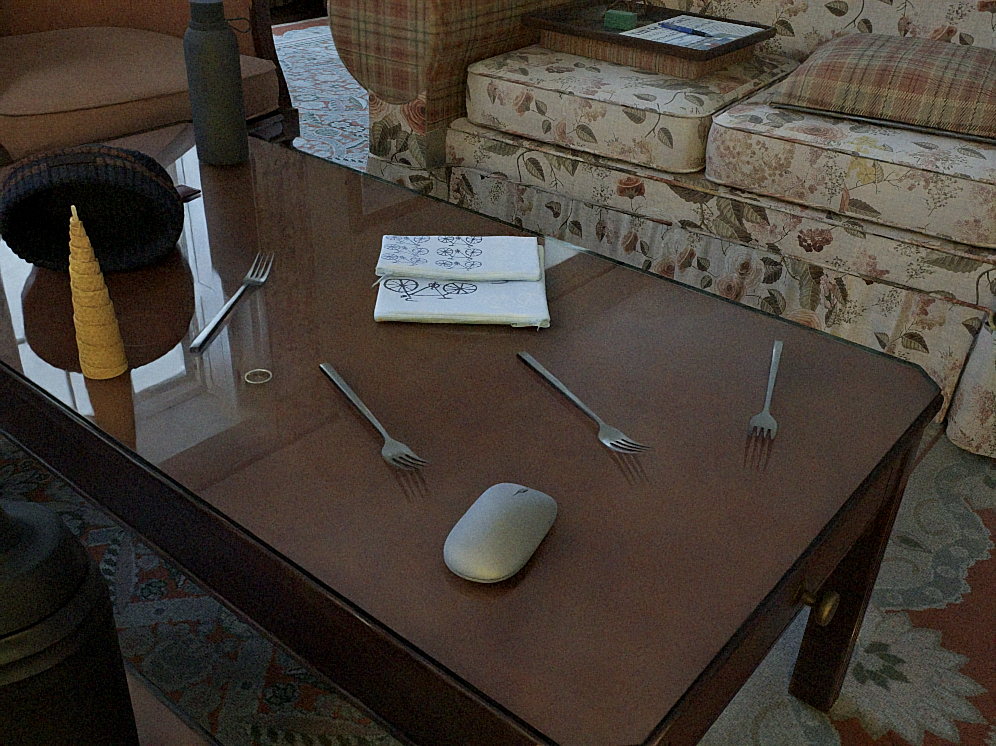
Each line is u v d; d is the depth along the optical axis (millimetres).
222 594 802
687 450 824
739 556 711
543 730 573
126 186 1004
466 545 669
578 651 627
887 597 1301
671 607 664
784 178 1672
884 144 1593
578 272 1121
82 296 837
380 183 1347
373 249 1155
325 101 3217
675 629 647
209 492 752
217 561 783
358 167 2678
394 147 2048
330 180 1350
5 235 1001
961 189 1520
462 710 604
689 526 738
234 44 1302
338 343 959
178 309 1008
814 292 1708
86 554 454
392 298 1015
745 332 1010
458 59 1973
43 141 1703
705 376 930
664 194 1812
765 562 707
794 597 771
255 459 791
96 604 444
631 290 1085
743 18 2199
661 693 600
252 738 1074
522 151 1959
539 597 668
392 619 645
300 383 893
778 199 1721
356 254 1141
